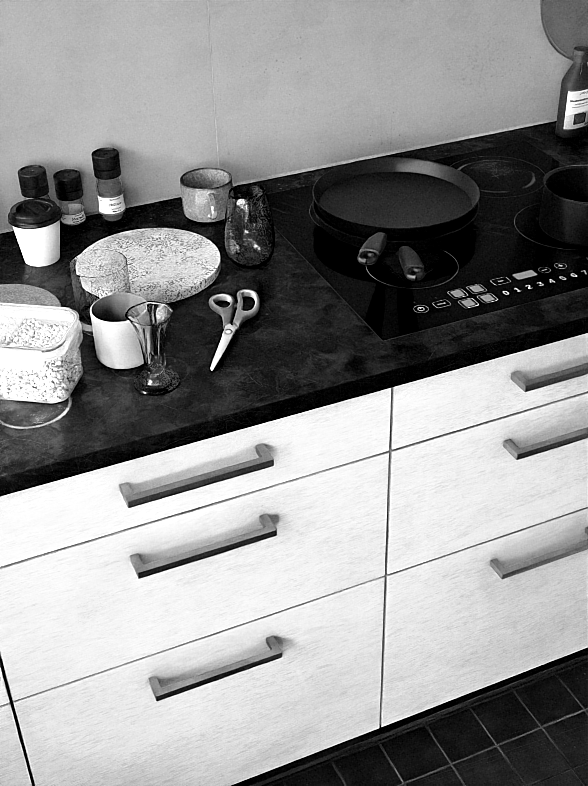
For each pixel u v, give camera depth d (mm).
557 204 1746
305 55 1905
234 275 1712
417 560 1758
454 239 1780
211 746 1797
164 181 1924
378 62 1970
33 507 1390
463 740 2068
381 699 1930
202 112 1884
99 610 1532
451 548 1777
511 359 1600
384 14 1925
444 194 1871
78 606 1512
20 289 1671
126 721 1679
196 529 1525
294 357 1519
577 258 1732
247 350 1536
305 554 1643
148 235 1795
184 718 1732
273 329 1580
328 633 1765
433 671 1941
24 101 1750
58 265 1752
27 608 1476
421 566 1771
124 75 1793
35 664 1537
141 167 1892
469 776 2004
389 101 2023
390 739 2073
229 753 1827
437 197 1862
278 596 1669
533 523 1831
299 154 2005
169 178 1925
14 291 1667
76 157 1835
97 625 1546
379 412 1549
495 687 2144
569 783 1987
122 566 1505
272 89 1914
